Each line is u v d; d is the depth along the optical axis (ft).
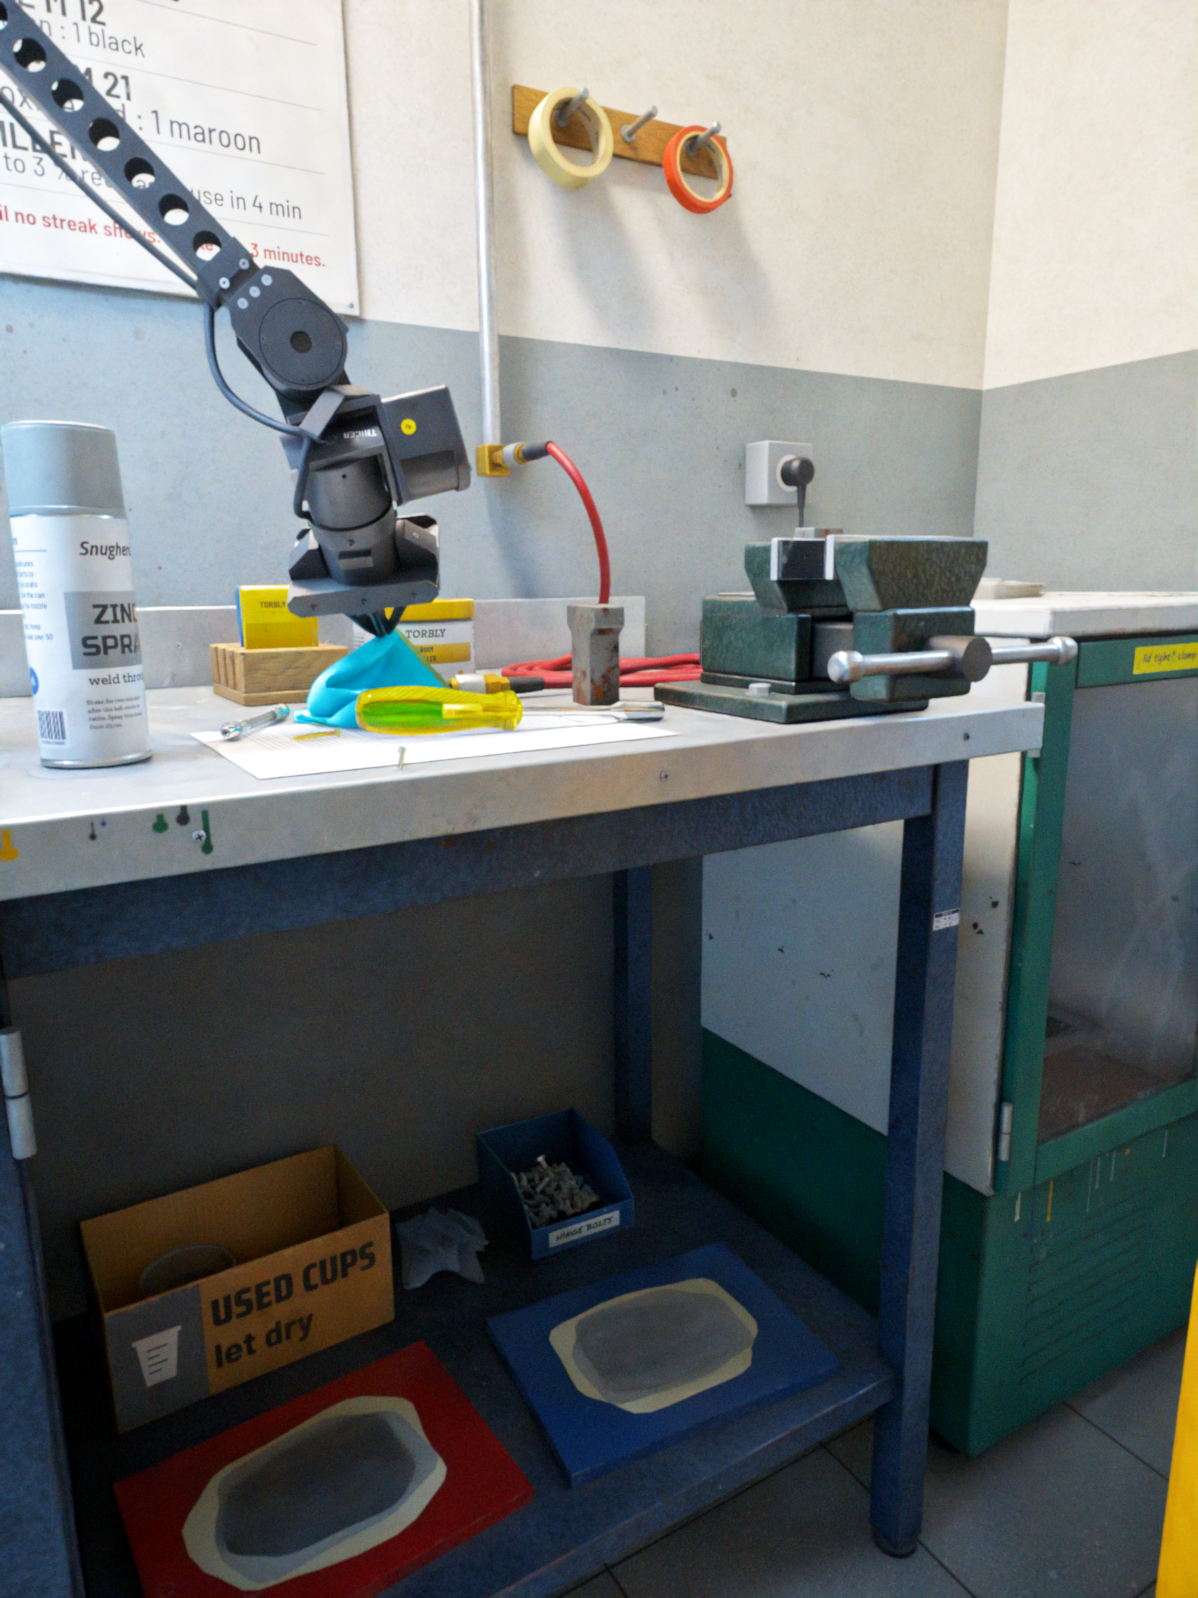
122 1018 3.860
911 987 3.202
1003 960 3.434
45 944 1.883
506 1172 4.172
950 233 5.263
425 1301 3.825
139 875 1.773
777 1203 4.646
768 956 4.492
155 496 3.612
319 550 2.552
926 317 5.279
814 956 4.236
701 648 3.028
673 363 4.574
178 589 3.702
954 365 5.436
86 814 1.716
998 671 3.318
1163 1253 4.316
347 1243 3.573
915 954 3.172
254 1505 2.945
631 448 4.540
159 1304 3.249
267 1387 3.433
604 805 2.235
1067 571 5.273
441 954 4.495
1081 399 5.105
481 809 2.085
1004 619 3.265
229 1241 3.924
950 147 5.165
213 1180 4.149
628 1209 4.219
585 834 2.438
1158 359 4.767
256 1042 4.140
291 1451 3.122
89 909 1.910
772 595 2.700
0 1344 1.861
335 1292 3.580
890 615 2.397
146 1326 3.239
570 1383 3.370
